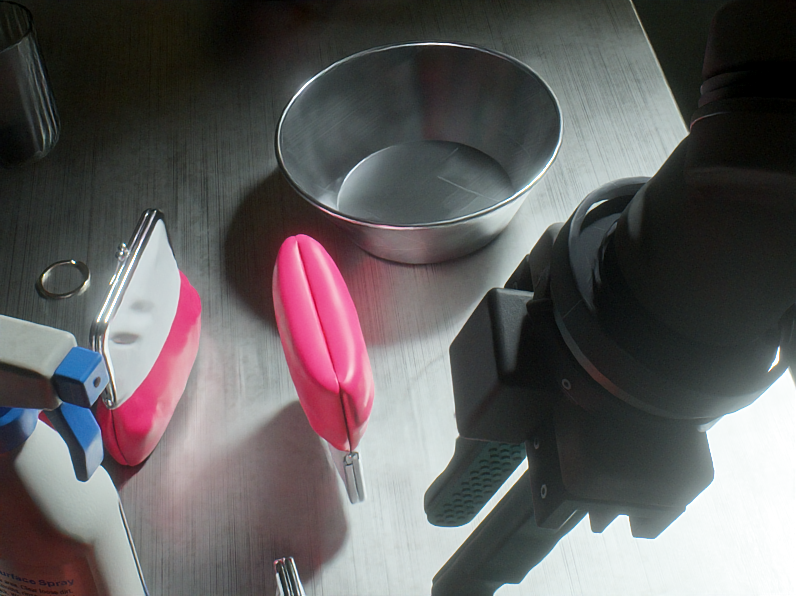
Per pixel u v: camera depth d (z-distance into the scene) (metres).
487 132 1.009
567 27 1.120
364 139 1.018
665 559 0.758
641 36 1.102
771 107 0.349
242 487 0.819
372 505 0.801
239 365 0.889
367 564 0.773
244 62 1.126
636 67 1.074
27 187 1.036
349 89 1.013
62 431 0.595
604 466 0.414
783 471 0.792
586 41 1.104
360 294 0.924
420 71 1.021
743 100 0.354
